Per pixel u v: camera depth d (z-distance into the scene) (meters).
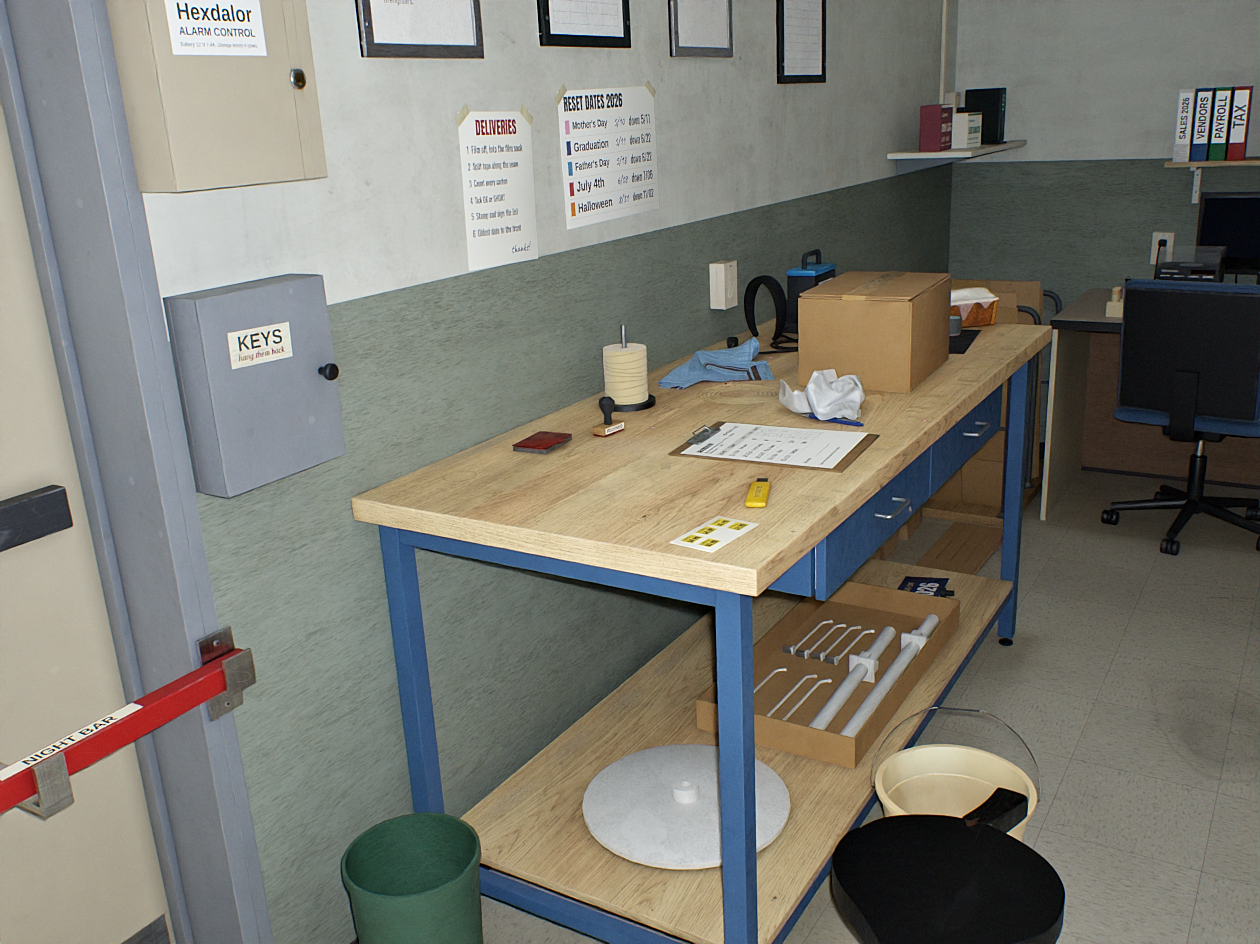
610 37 2.364
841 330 2.393
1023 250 4.501
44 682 1.630
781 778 2.279
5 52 1.448
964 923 1.600
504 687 2.343
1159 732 2.736
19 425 1.553
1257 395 3.484
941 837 1.786
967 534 3.978
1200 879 2.227
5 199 1.500
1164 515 4.097
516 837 2.138
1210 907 2.150
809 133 3.320
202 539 1.637
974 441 2.562
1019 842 1.764
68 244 1.515
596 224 2.428
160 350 1.541
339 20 1.755
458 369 2.097
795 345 2.880
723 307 2.898
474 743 2.277
